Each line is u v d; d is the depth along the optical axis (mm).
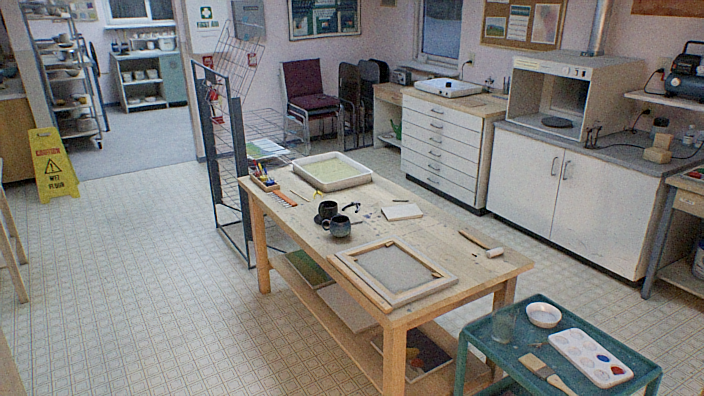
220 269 3331
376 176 2789
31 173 4597
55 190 4344
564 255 3442
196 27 4572
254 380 2423
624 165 2849
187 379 2437
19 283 2969
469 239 2124
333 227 2108
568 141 3181
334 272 1935
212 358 2565
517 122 3553
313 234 2181
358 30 5598
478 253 2018
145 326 2806
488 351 1509
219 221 3974
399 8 5269
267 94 5327
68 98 5749
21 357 2602
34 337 2741
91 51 6550
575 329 1600
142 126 6469
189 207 4219
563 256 3430
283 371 2474
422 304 1714
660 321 2798
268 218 4012
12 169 4509
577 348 1523
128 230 3855
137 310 2940
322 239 2139
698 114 3068
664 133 3006
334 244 2098
